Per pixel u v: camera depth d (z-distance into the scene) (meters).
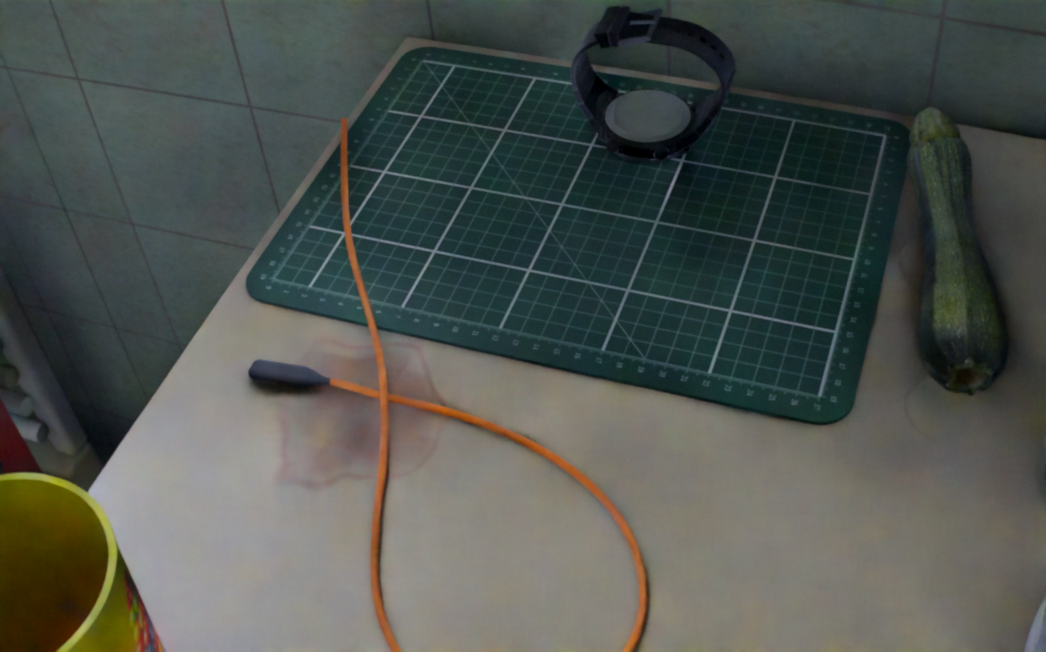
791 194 0.662
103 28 0.891
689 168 0.681
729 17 0.716
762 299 0.611
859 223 0.644
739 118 0.708
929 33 0.679
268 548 0.532
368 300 0.623
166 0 0.852
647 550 0.521
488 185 0.681
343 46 0.829
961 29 0.670
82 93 0.950
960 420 0.557
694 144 0.691
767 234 0.642
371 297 0.628
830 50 0.709
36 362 1.163
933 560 0.508
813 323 0.599
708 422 0.565
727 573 0.511
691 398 0.576
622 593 0.508
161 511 0.548
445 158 0.699
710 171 0.679
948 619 0.488
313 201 0.681
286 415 0.583
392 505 0.544
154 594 0.518
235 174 0.957
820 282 0.617
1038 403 0.560
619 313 0.611
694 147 0.693
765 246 0.637
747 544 0.520
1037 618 0.462
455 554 0.525
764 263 0.628
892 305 0.607
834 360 0.582
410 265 0.642
